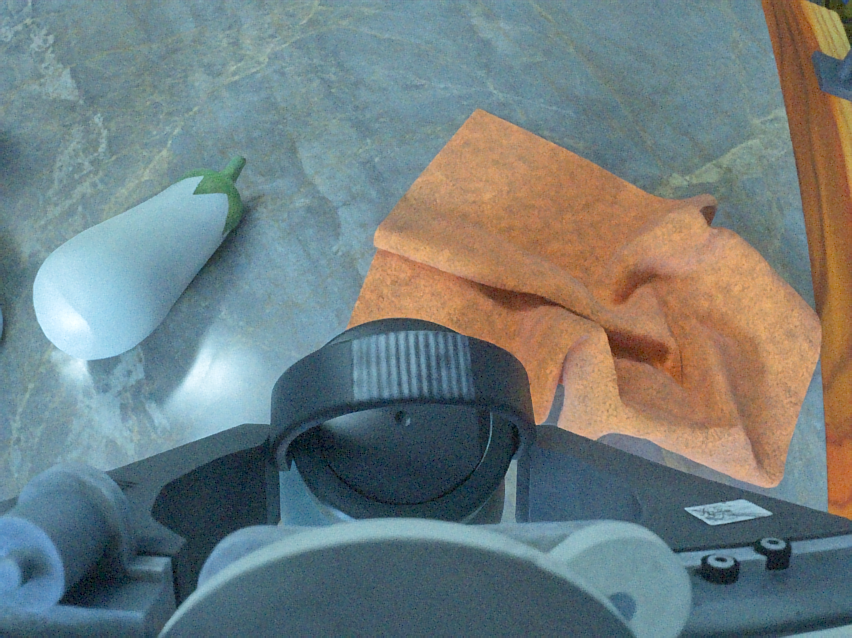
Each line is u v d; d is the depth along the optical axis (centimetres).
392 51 54.6
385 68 53.4
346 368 11.6
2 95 48.5
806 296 46.9
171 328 40.2
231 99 50.1
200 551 12.0
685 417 37.7
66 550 6.6
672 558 6.0
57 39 52.3
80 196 44.3
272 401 13.5
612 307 43.5
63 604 6.9
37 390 37.1
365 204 46.3
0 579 6.1
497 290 43.5
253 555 5.6
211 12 55.3
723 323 44.2
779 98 58.3
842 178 54.3
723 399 37.9
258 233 44.2
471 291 42.8
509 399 12.3
